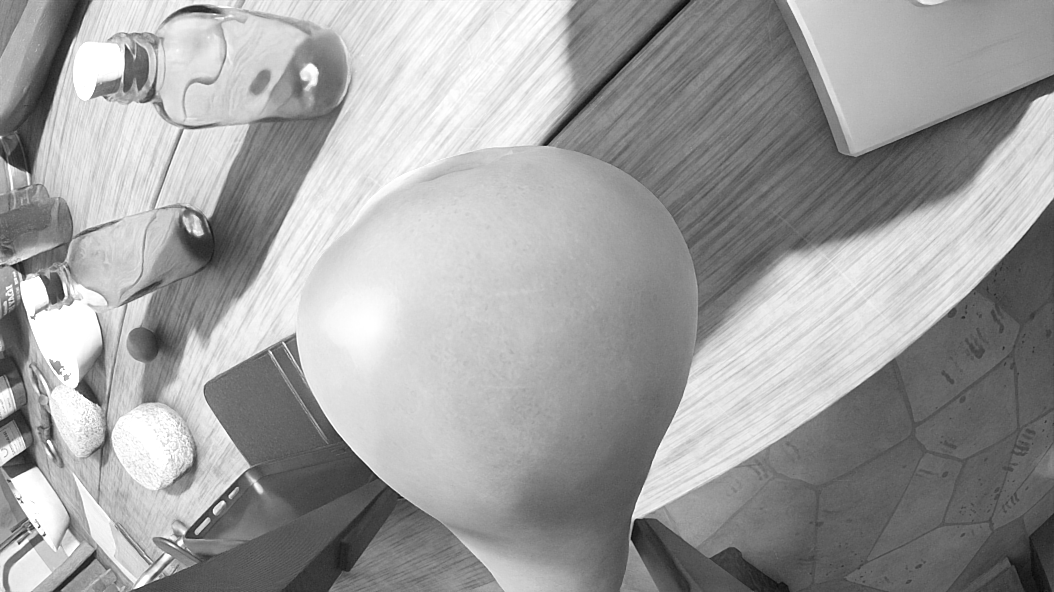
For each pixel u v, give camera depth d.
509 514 0.062
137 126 0.217
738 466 1.113
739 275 0.153
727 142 0.140
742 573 1.112
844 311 0.144
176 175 0.218
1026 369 0.758
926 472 0.942
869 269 0.137
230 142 0.199
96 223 0.259
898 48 0.101
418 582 0.271
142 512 0.414
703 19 0.129
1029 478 0.808
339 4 0.162
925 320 0.134
